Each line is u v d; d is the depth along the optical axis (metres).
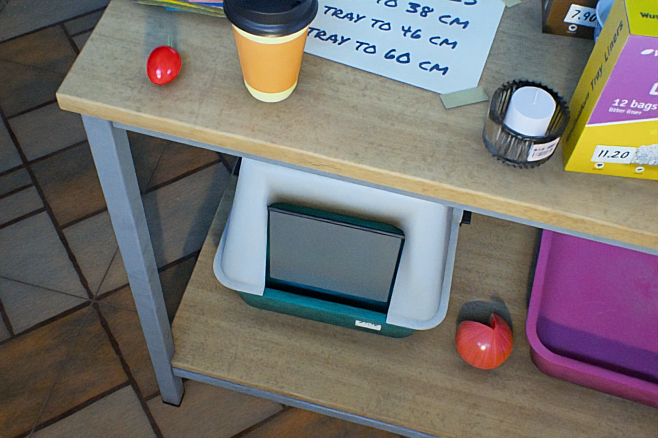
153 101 0.760
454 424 1.240
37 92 1.784
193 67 0.787
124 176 0.873
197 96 0.767
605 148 0.712
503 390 1.275
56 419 1.382
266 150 0.748
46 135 1.719
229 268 1.217
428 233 1.073
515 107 0.710
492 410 1.256
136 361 1.448
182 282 1.542
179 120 0.749
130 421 1.387
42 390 1.409
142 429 1.381
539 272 1.276
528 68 0.813
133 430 1.379
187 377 1.297
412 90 0.787
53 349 1.452
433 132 0.759
